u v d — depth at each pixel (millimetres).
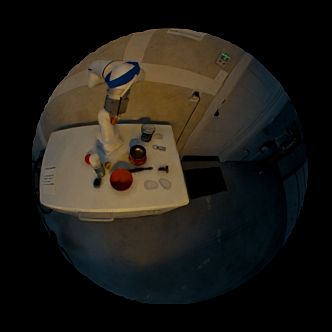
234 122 1317
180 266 1144
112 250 1031
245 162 2370
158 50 428
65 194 470
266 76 542
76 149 603
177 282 998
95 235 1046
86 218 481
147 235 1251
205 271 1153
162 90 735
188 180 1727
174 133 1218
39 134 533
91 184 556
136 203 593
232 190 1903
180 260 1188
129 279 874
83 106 650
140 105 823
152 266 1068
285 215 2233
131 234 1202
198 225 1475
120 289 694
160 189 665
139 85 659
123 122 942
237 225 1625
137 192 620
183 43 381
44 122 489
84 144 636
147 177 674
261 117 1155
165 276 1025
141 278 933
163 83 681
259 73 550
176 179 721
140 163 651
